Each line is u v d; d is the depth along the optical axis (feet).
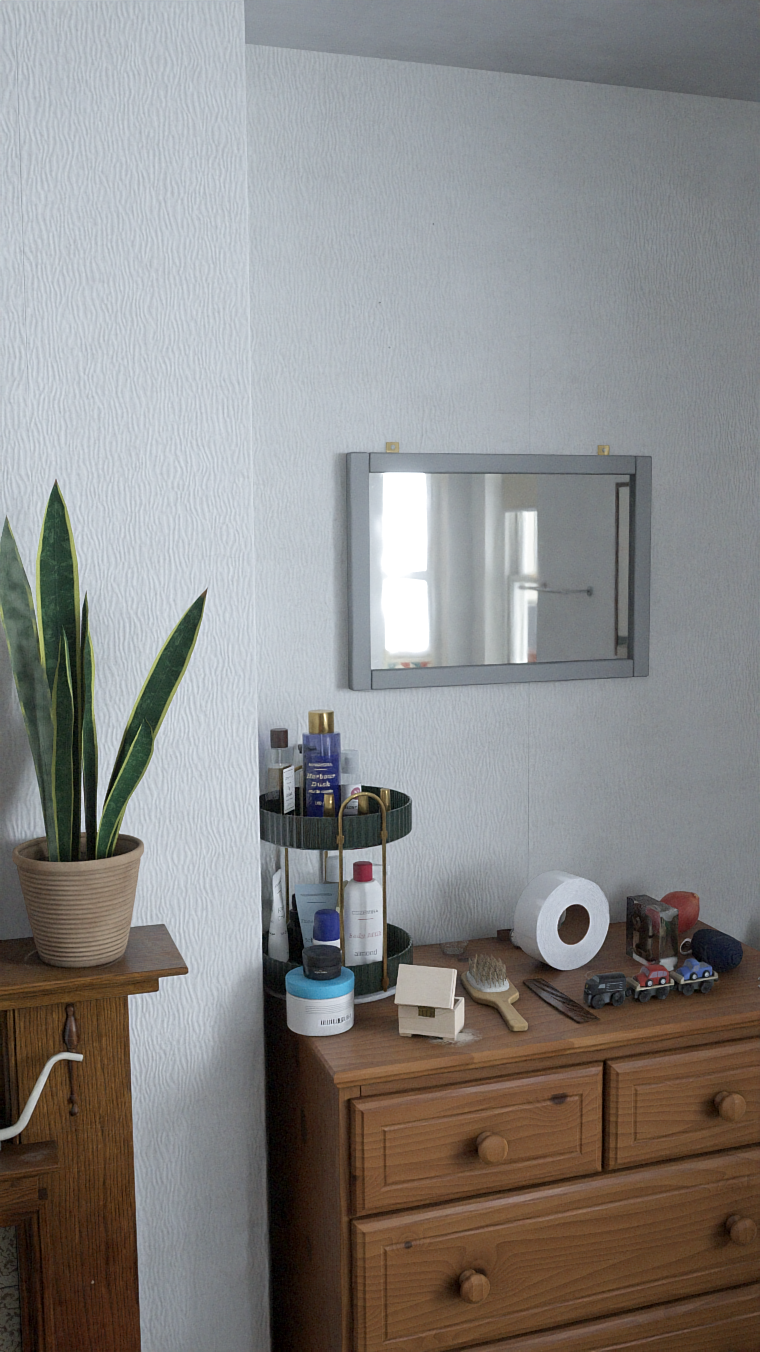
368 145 6.532
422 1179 5.577
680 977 6.195
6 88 5.245
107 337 5.478
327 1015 5.748
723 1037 6.066
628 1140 5.884
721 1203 6.089
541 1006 6.103
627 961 6.728
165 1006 5.872
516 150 6.785
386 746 6.910
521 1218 5.749
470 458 6.786
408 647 6.834
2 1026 5.440
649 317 7.132
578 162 6.902
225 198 5.572
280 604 6.643
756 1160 6.126
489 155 6.741
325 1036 5.764
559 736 7.231
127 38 5.373
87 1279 5.634
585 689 7.252
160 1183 5.954
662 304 7.149
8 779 5.544
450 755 7.034
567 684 7.213
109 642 5.618
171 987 5.871
